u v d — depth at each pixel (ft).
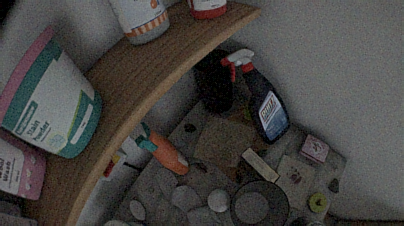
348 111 1.096
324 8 0.606
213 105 1.637
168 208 1.416
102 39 0.618
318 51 0.881
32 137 0.212
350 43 0.677
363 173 1.536
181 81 1.554
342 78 0.915
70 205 0.355
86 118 0.413
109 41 0.671
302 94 1.312
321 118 1.388
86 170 0.413
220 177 1.536
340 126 1.288
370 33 0.533
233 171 1.543
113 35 0.669
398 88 0.621
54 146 0.311
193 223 1.355
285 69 1.204
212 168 1.571
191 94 1.843
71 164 0.420
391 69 0.583
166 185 1.499
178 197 1.427
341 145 1.475
